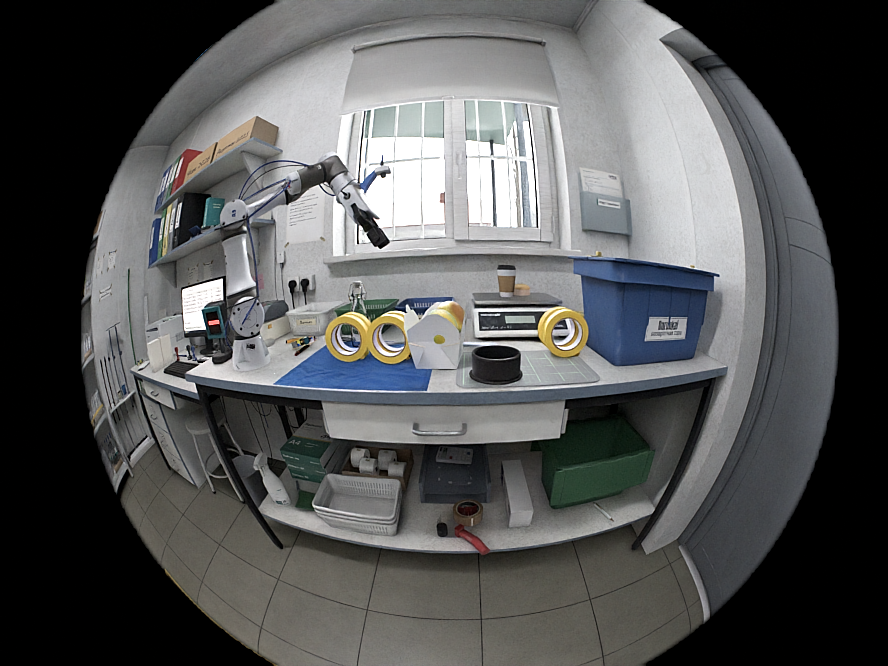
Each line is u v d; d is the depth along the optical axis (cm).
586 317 78.8
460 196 124.5
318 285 121.4
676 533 69.4
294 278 117.0
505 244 131.8
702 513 61.4
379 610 60.7
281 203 64.2
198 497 84.0
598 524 78.5
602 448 109.0
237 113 91.5
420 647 43.3
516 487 95.1
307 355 77.2
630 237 112.9
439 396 55.5
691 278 54.6
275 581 58.1
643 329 60.6
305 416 137.4
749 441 48.6
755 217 39.7
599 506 86.3
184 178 82.1
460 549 76.0
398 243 131.8
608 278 58.5
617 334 61.8
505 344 85.0
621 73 68.3
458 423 58.2
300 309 108.1
